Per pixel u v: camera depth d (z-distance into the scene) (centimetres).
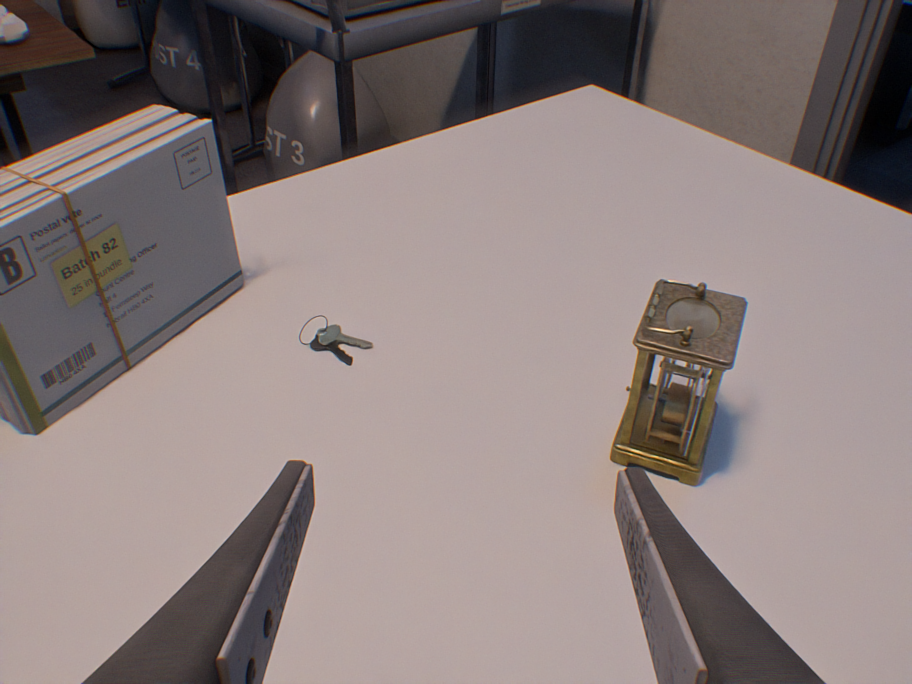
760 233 83.7
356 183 91.5
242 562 10.8
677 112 180.7
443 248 80.5
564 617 47.5
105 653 45.3
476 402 62.4
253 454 57.7
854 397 63.4
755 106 164.5
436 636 46.4
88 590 48.5
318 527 52.5
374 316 71.2
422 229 83.4
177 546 51.2
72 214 55.3
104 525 52.4
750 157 98.4
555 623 47.2
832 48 145.6
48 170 56.9
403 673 44.6
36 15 161.9
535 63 211.4
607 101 112.3
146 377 64.2
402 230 83.2
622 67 188.5
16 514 53.1
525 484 55.7
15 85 143.7
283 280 75.5
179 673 8.6
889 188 271.2
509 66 220.0
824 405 62.6
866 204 89.1
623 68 188.4
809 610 48.1
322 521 52.9
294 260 78.3
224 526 52.5
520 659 45.3
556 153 98.5
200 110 309.6
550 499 54.7
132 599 48.1
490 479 56.1
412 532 52.3
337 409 61.5
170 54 297.1
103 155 59.0
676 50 174.7
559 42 201.6
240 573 10.5
